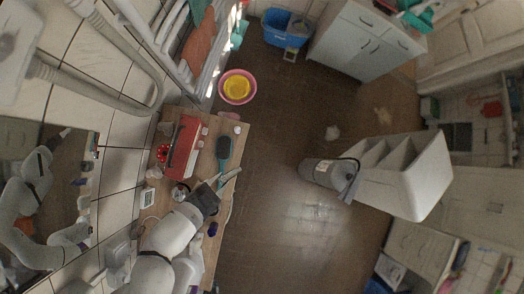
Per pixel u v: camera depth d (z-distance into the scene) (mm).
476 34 773
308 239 1559
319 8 1189
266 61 1502
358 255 1647
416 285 1324
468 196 899
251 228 1483
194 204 372
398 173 760
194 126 522
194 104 997
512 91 534
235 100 1461
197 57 590
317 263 1576
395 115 1713
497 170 657
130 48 268
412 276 1383
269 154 1505
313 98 1563
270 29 1287
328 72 1588
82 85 199
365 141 1577
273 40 1433
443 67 1314
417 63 1749
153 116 578
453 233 941
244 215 1475
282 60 1523
